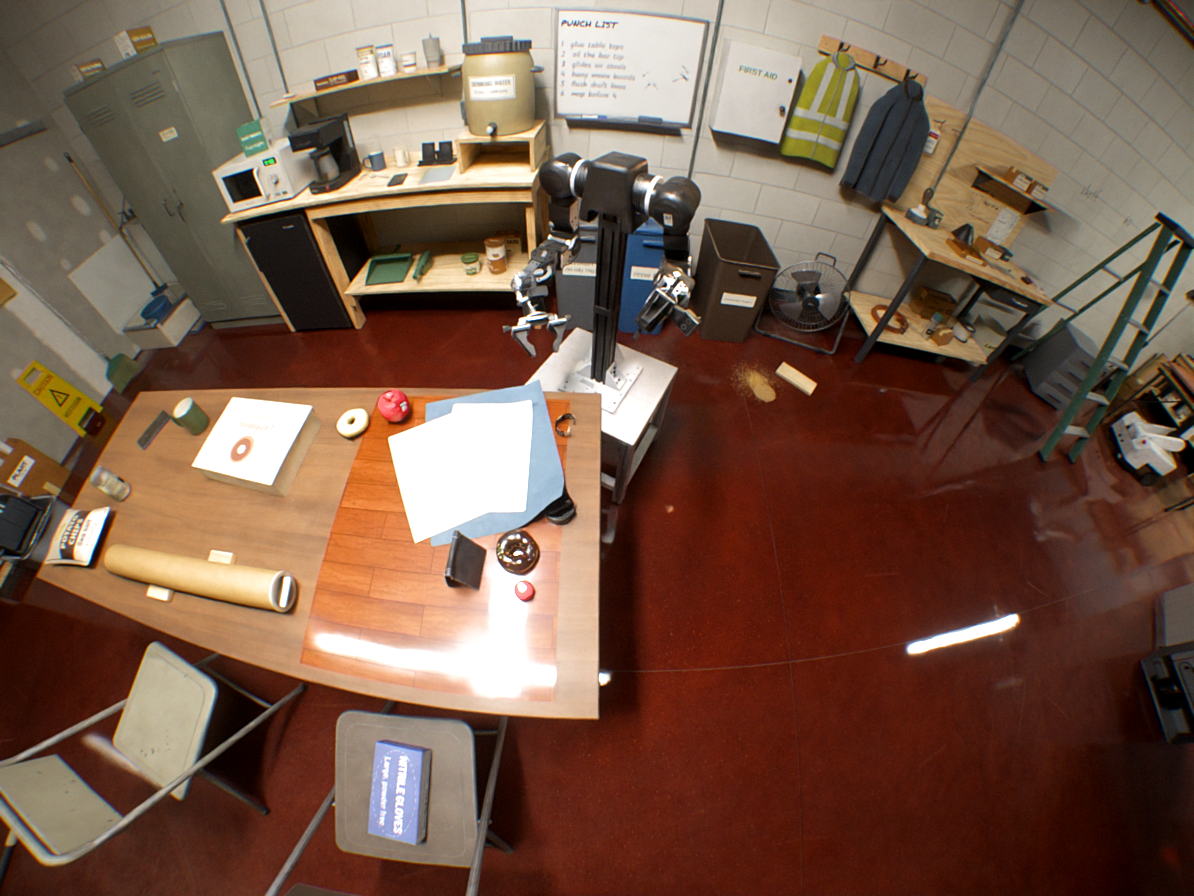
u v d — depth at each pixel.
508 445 0.930
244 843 0.725
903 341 2.193
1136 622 1.295
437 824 0.660
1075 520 1.746
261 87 1.274
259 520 0.758
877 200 1.815
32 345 1.152
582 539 0.818
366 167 1.585
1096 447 2.201
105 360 1.731
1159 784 0.744
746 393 2.091
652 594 1.471
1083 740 0.975
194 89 0.974
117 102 0.819
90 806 0.341
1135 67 0.761
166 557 0.594
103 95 0.768
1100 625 1.316
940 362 2.486
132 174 1.120
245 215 1.408
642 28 1.300
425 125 1.665
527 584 0.728
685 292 0.849
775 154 1.795
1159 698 0.966
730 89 1.430
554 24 1.281
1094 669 1.174
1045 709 1.104
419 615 0.695
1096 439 2.264
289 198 1.482
